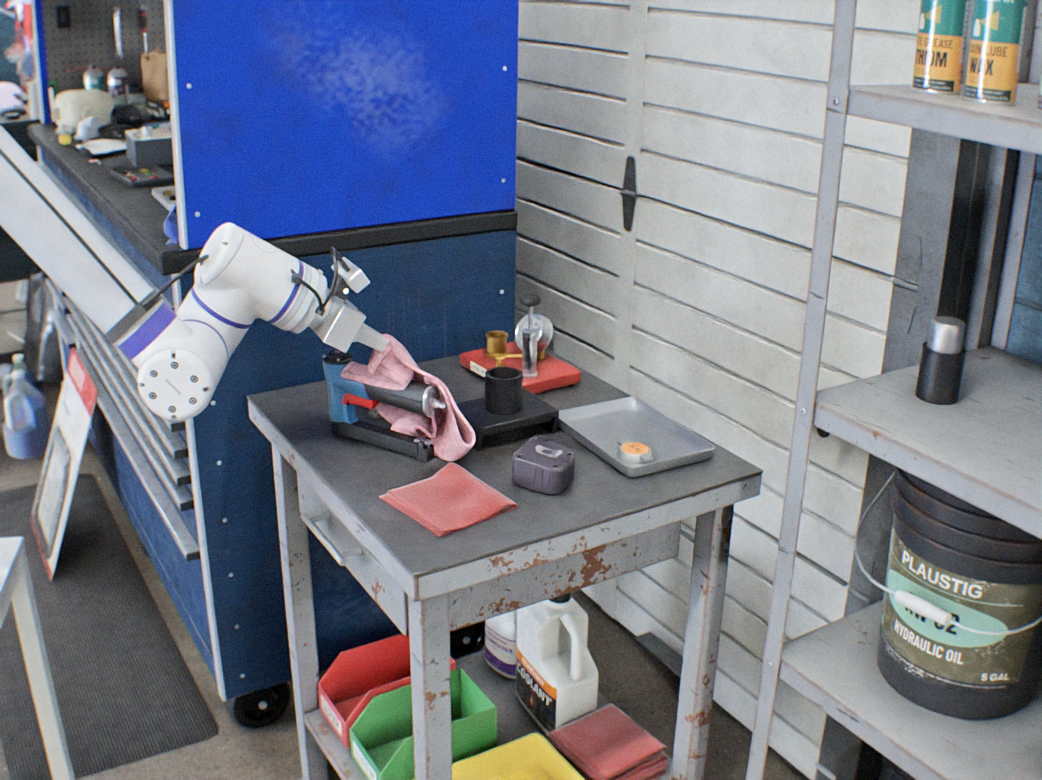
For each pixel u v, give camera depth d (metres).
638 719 2.461
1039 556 1.394
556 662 2.046
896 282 1.821
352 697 2.157
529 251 2.867
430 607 1.462
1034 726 1.492
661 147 2.320
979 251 1.735
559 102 2.623
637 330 2.519
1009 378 1.607
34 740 2.283
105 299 1.342
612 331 2.602
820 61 1.889
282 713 2.398
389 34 1.923
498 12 2.025
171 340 1.379
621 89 2.403
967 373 1.623
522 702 2.148
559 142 2.655
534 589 1.648
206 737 2.344
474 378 2.024
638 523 1.573
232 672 2.170
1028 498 1.234
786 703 2.276
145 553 2.987
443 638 1.492
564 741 1.961
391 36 1.926
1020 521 1.234
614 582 2.787
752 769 1.756
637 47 2.325
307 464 1.686
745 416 2.240
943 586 1.456
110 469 3.046
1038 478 1.284
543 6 2.608
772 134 2.030
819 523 2.102
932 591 1.472
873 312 1.892
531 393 1.842
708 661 1.829
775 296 2.102
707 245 2.249
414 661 1.513
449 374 2.040
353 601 2.278
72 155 2.755
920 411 1.477
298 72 1.856
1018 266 1.676
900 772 1.724
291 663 2.105
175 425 1.991
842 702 1.554
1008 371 1.635
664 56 2.255
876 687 1.587
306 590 2.024
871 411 1.474
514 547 1.458
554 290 2.802
